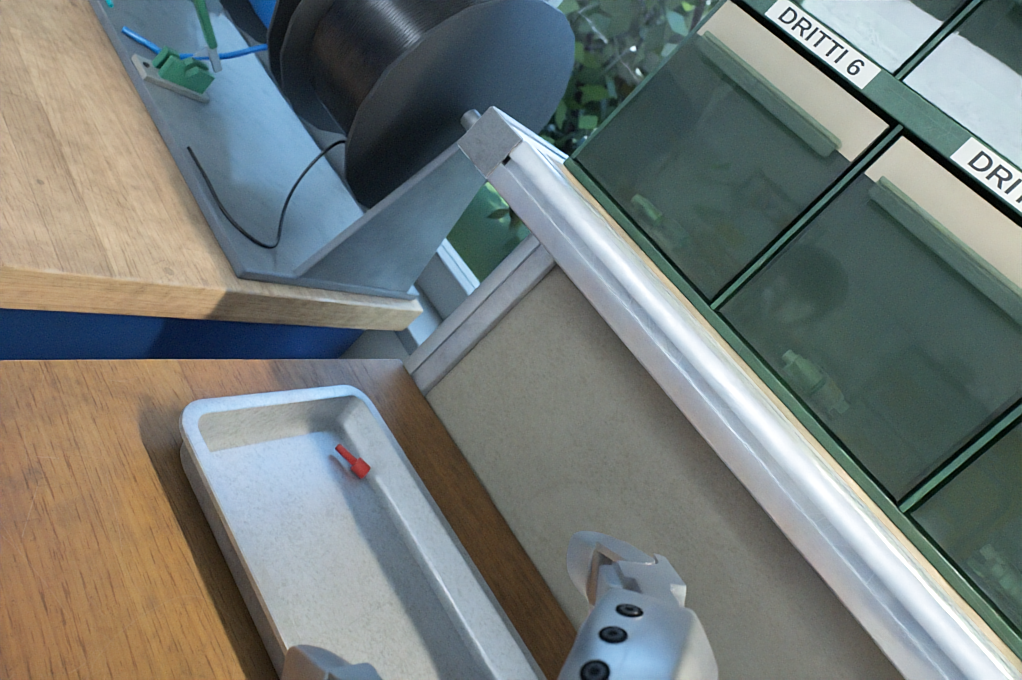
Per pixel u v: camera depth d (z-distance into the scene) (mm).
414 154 775
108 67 780
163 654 356
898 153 476
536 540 677
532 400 711
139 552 386
